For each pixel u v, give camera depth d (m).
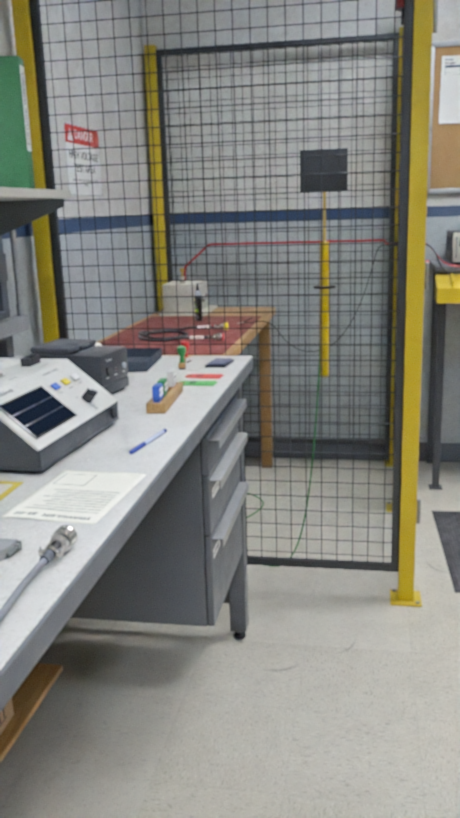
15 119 1.808
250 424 4.000
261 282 3.799
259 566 2.803
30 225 2.456
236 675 2.152
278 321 3.784
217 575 1.873
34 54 2.281
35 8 2.247
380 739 1.875
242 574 2.264
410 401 2.342
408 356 2.308
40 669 1.929
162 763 1.817
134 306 3.547
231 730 1.925
